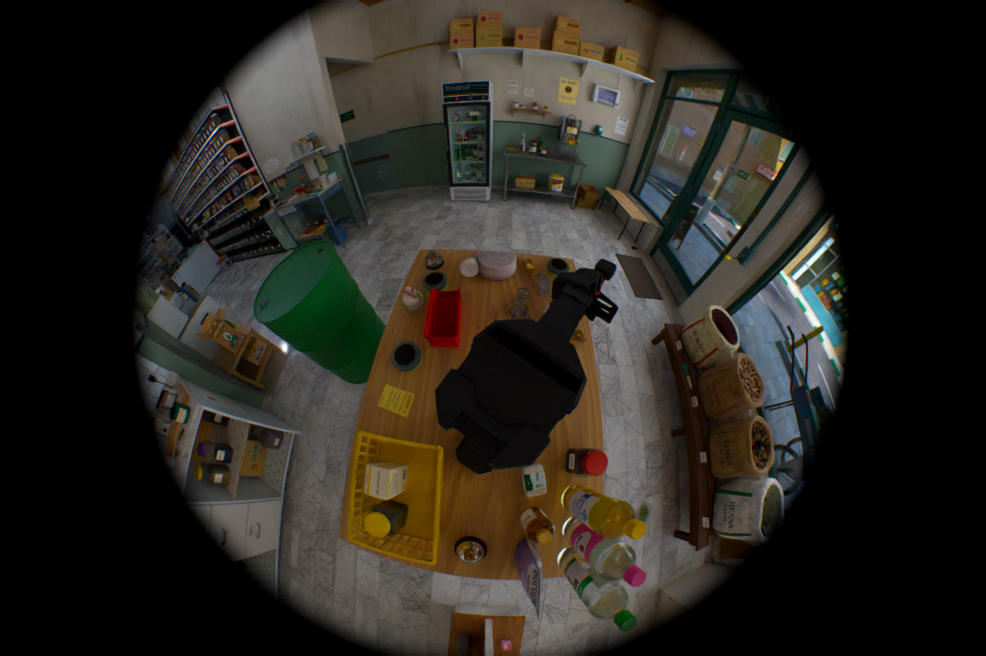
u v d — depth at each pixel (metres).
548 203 2.936
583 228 2.528
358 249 2.275
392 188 3.228
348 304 0.950
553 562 0.272
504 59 1.398
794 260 2.492
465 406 0.147
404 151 2.631
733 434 0.566
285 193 1.925
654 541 0.586
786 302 1.963
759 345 1.380
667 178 6.090
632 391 1.283
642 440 1.059
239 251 2.472
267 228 2.172
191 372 0.430
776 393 0.946
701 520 0.450
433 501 0.383
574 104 1.817
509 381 0.150
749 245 0.732
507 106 2.004
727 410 0.676
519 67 1.482
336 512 0.747
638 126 1.759
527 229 2.436
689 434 0.853
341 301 0.886
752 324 1.595
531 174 2.917
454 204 2.861
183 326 0.559
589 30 0.836
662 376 1.327
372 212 2.888
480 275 0.834
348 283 0.954
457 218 2.593
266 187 1.724
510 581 0.570
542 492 0.381
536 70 1.489
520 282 0.812
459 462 0.445
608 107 1.719
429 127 2.306
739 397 0.599
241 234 2.267
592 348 0.644
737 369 0.658
